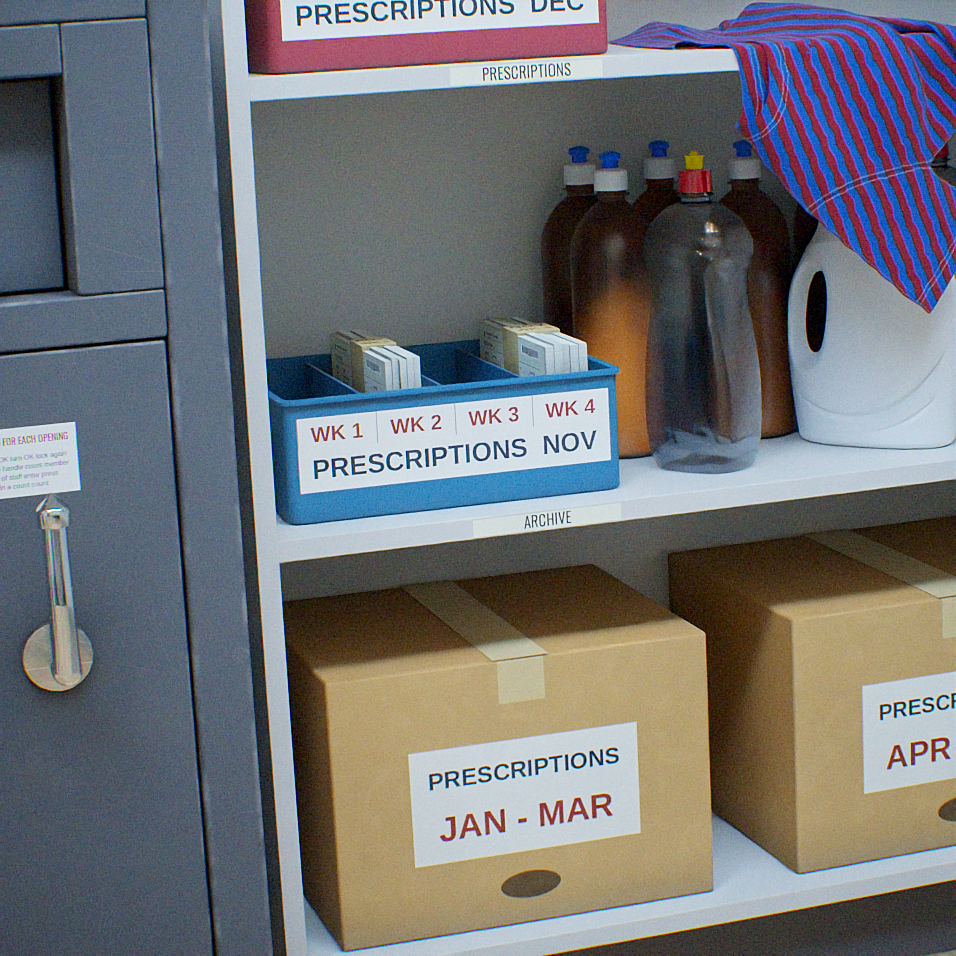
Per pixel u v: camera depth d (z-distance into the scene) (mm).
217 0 1970
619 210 2291
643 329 2298
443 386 2122
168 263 1835
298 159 2348
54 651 1796
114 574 1858
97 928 1895
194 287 1844
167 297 1840
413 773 2150
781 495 2197
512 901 2198
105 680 1868
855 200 2165
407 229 2393
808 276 2348
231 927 1929
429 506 2138
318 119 2348
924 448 2301
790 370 2363
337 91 2012
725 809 2437
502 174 2416
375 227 2383
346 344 2255
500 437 2148
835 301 2307
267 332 2364
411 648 2207
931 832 2329
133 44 1801
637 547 2522
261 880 1932
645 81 2449
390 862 2157
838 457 2282
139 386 1843
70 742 1866
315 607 2363
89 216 1810
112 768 1880
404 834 2157
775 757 2310
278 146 2340
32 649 1839
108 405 1837
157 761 1891
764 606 2300
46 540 1783
